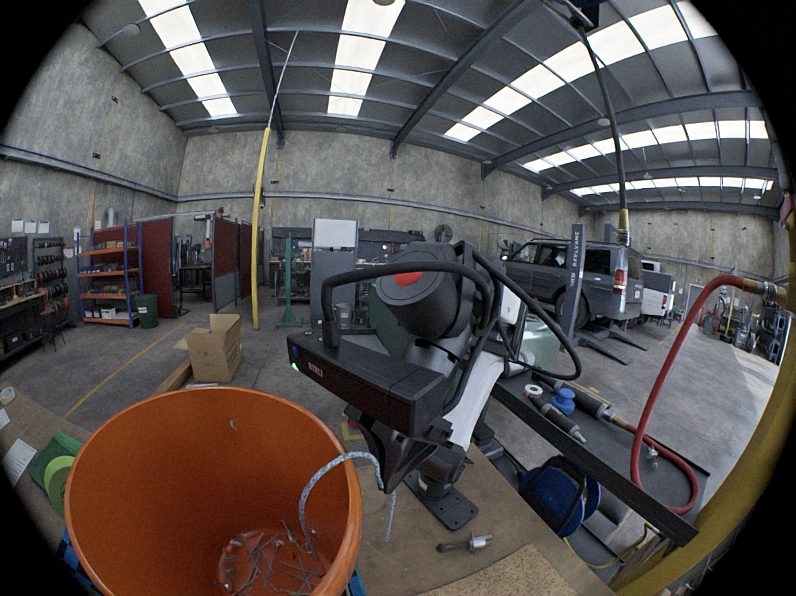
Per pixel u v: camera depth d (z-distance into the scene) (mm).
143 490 105
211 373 1929
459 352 216
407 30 2839
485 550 224
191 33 1579
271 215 7572
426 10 2217
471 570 190
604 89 243
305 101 5514
